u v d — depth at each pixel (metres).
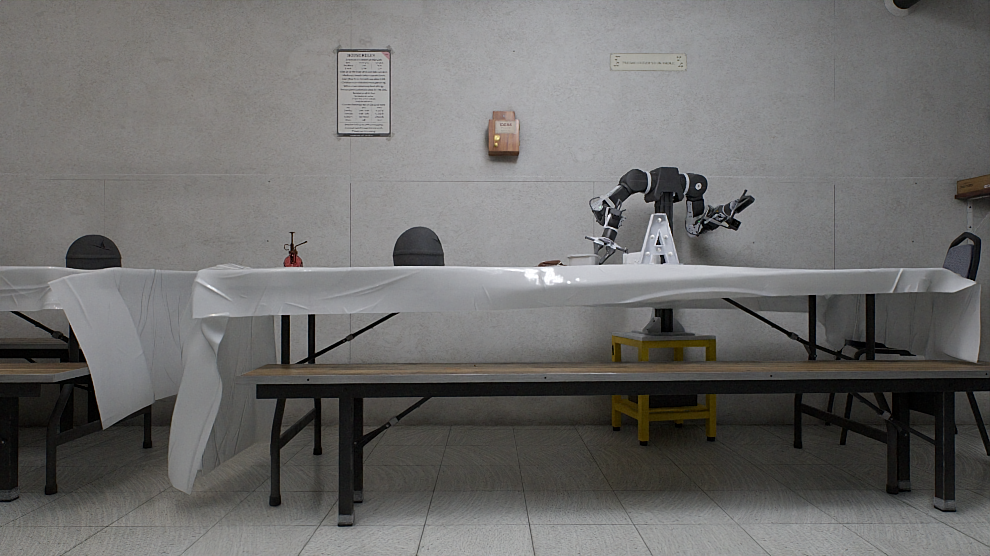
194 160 3.144
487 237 3.163
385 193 3.157
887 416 2.042
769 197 3.185
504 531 1.788
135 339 2.141
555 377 1.842
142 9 3.145
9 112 3.132
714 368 1.968
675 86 3.181
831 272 1.990
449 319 3.158
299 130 3.153
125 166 3.139
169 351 2.487
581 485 2.201
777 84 3.189
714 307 2.828
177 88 3.145
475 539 1.731
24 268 2.013
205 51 3.148
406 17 3.164
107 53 3.141
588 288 1.941
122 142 3.139
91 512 1.933
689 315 3.175
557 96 3.172
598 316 3.169
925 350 2.297
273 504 1.988
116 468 2.397
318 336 3.148
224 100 3.148
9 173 3.130
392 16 3.163
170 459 1.953
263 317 2.534
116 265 2.591
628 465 2.447
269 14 3.154
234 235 3.145
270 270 1.891
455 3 3.168
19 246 3.129
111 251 2.576
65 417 2.795
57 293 1.954
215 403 1.914
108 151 3.138
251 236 3.146
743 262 3.181
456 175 3.162
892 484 2.112
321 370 1.909
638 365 2.040
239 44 3.151
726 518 1.891
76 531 1.783
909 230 3.194
